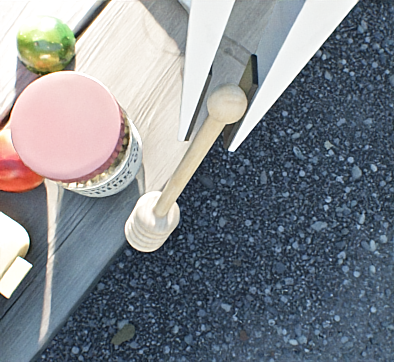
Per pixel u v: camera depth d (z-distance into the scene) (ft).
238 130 0.524
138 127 1.488
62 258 1.436
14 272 1.260
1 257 1.264
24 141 1.077
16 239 1.270
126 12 1.539
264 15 1.534
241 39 1.524
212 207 3.891
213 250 3.853
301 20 0.396
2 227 1.275
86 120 1.083
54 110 1.087
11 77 1.513
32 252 1.439
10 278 1.258
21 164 1.317
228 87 0.463
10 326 1.411
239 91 0.465
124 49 1.523
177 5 1.541
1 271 1.259
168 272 3.821
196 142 0.529
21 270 1.261
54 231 1.447
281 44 0.423
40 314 1.415
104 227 1.447
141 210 0.679
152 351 3.754
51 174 1.067
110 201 1.458
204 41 0.419
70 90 1.093
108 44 1.525
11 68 1.517
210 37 0.415
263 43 0.484
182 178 0.587
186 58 0.437
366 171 3.913
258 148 3.954
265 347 3.743
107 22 1.535
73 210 1.455
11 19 1.539
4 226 1.275
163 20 1.534
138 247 0.733
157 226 0.676
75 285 1.425
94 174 1.088
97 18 1.543
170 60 1.517
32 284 1.427
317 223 3.863
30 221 1.452
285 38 0.415
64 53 1.470
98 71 1.514
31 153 1.074
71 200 1.459
